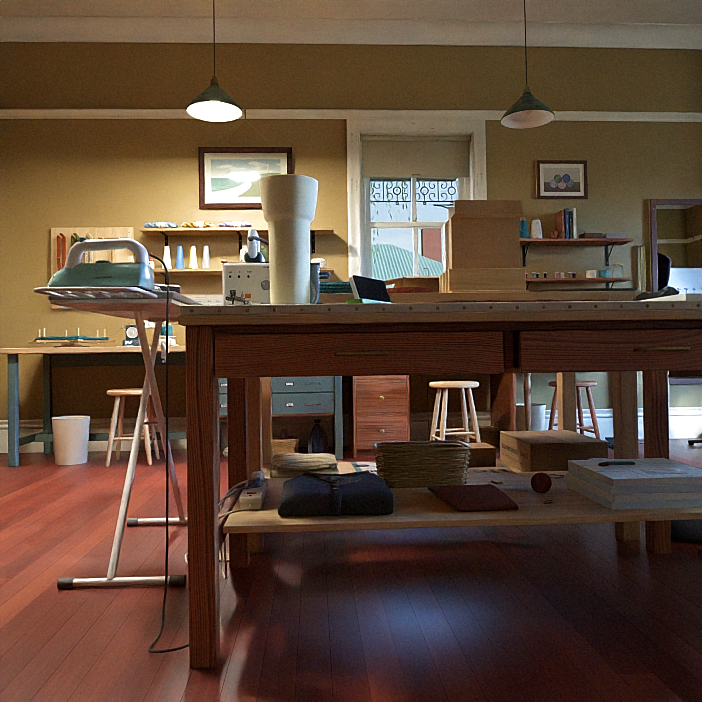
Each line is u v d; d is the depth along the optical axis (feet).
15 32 15.833
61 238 15.735
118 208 15.961
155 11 15.425
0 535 8.302
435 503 5.825
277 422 16.009
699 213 16.675
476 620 5.468
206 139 16.104
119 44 16.036
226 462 13.857
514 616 5.538
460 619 5.495
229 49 16.175
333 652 4.917
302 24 16.023
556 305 4.785
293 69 16.249
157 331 8.410
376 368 4.799
